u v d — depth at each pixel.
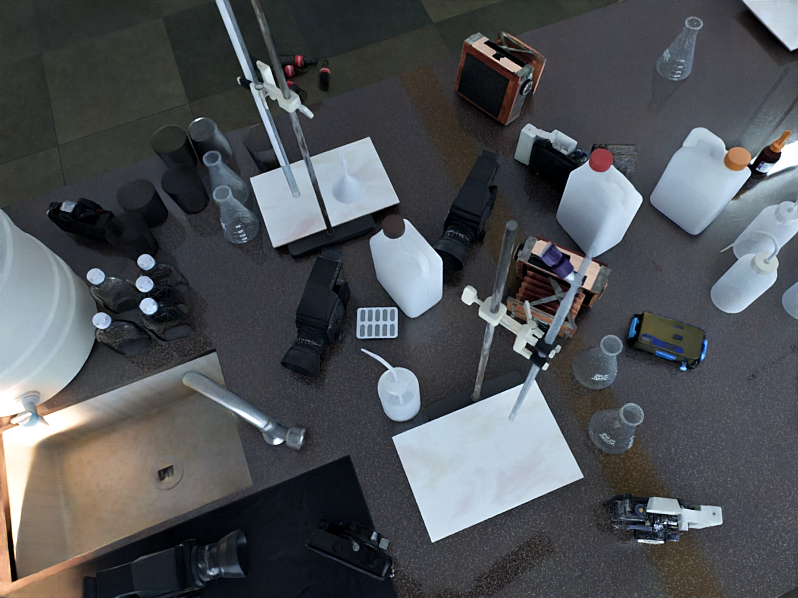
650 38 1.573
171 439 1.414
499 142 1.457
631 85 1.511
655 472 1.127
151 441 1.414
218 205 1.419
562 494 1.118
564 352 1.231
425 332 1.263
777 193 1.363
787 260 1.293
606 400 1.187
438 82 1.544
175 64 2.840
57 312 1.144
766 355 1.209
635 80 1.517
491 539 1.092
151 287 1.176
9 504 1.175
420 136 1.476
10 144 2.685
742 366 1.202
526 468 1.112
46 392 1.209
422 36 2.841
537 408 1.157
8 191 2.578
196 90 2.767
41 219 1.426
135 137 2.669
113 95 2.777
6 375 1.090
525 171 1.419
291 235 1.342
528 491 1.095
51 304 1.135
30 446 1.319
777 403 1.169
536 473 1.108
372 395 1.212
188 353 1.268
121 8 3.015
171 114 2.714
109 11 3.010
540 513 1.106
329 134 1.491
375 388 1.218
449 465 1.121
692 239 1.325
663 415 1.169
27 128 2.719
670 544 1.075
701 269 1.294
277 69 0.899
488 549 1.085
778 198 1.357
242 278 1.336
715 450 1.138
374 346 1.256
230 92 2.752
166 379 1.322
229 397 1.075
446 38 2.829
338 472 1.152
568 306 0.648
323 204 1.237
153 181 1.457
